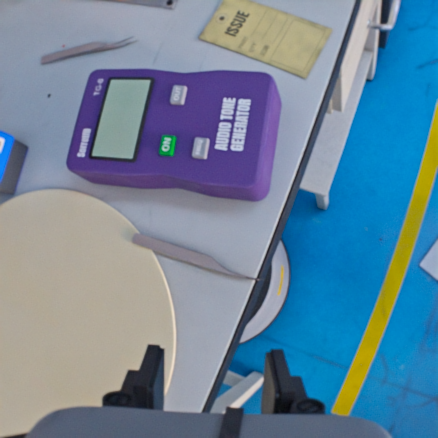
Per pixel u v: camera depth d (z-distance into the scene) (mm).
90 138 391
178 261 399
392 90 1278
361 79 1128
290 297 1249
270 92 357
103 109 390
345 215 1251
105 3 477
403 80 1274
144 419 115
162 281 396
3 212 454
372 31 1042
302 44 407
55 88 470
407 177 1224
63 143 453
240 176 350
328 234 1254
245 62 418
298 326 1228
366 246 1221
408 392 1116
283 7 420
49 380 406
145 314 394
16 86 487
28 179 456
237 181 350
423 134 1232
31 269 432
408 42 1290
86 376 398
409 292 1167
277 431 111
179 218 406
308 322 1223
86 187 436
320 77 397
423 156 1221
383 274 1195
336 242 1244
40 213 441
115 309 402
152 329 390
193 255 388
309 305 1232
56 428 108
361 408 1141
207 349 378
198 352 380
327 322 1210
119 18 467
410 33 1294
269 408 168
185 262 397
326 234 1255
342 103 617
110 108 389
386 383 1137
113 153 379
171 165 366
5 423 411
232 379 1087
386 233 1213
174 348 383
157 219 411
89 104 398
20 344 421
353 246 1230
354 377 1162
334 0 408
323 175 1110
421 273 1168
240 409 121
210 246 394
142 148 376
